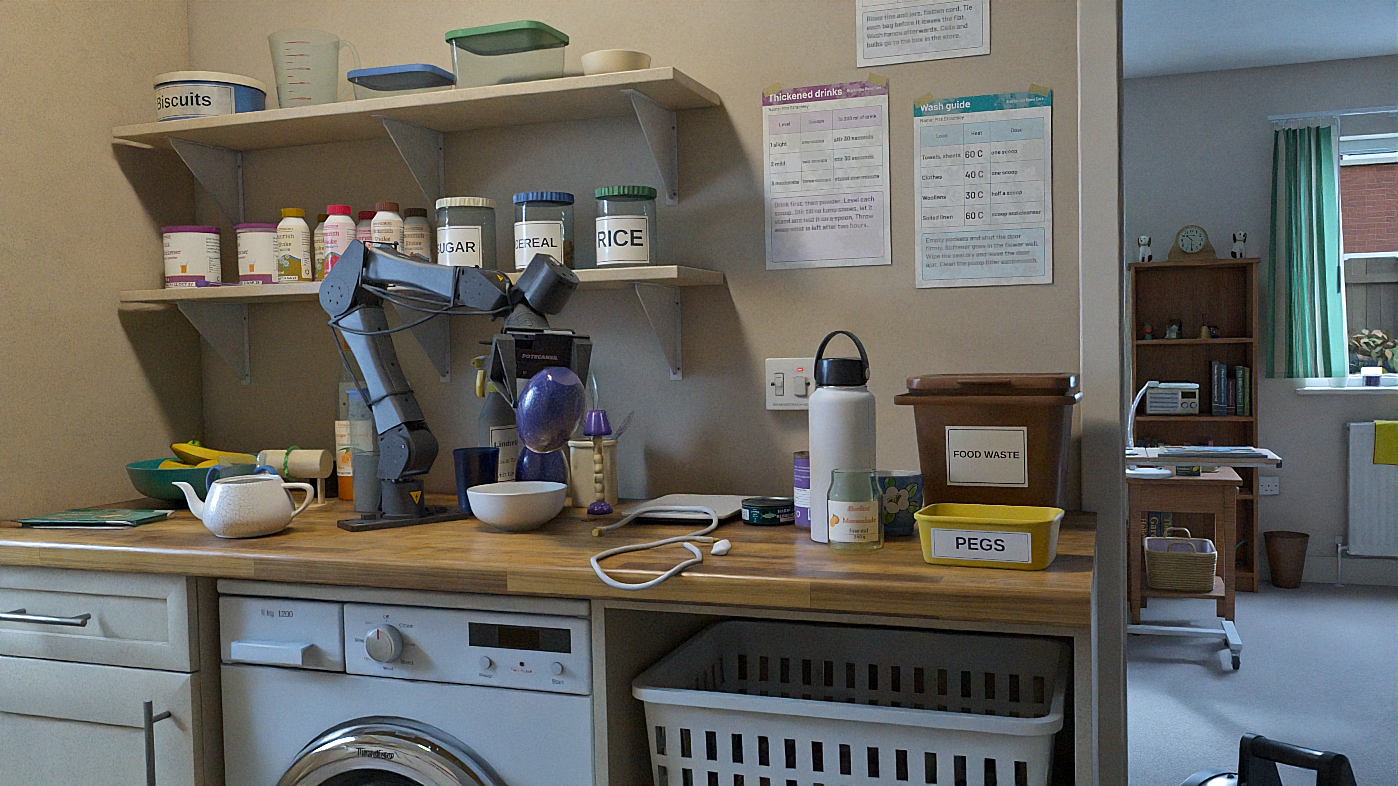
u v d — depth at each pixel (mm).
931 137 1831
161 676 1659
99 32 2107
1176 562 4458
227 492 1670
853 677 1897
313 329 2244
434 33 2125
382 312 1820
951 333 1836
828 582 1306
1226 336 5414
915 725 1329
